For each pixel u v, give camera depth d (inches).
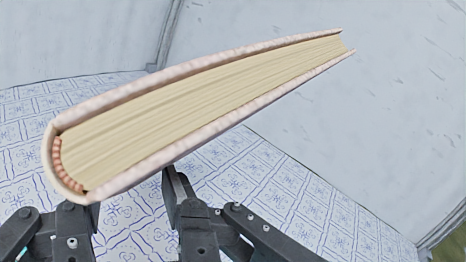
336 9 17.65
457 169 13.65
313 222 16.47
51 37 16.30
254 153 22.74
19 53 13.68
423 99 14.97
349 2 16.64
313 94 21.70
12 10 10.55
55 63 18.42
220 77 2.22
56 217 2.09
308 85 21.72
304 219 16.47
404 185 17.83
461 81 12.00
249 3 22.53
